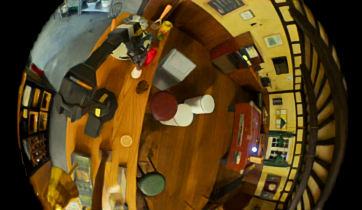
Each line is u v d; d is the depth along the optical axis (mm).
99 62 180
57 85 730
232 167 2455
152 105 1018
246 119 2463
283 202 1955
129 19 526
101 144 496
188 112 1463
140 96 650
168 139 1948
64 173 116
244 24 1458
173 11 1533
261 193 3100
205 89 2542
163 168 1866
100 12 901
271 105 3976
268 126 3971
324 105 613
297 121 2682
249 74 2729
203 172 2493
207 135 2557
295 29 655
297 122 2677
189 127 2235
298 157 2280
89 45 1012
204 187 2538
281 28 960
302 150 2141
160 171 1827
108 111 493
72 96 134
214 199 2870
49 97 578
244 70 2619
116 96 559
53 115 712
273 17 831
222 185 3089
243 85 3498
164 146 1897
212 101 1767
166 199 1858
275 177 2865
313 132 1153
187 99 2083
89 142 449
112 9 885
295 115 2810
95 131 440
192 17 1671
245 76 2908
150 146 1742
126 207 500
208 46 2590
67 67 817
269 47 1748
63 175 109
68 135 357
